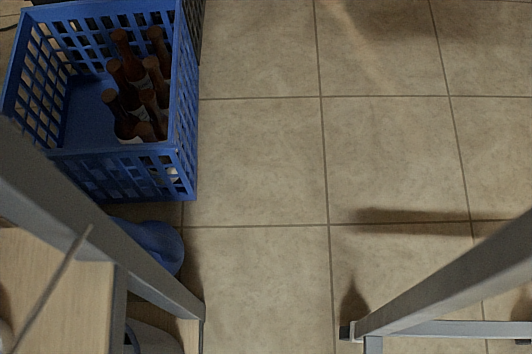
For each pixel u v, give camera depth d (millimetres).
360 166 1047
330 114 1094
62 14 915
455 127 1075
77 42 1001
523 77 1121
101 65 1148
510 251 263
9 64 849
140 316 876
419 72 1130
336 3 1212
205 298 954
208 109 1108
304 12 1203
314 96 1112
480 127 1074
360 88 1117
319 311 939
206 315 942
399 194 1021
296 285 959
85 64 1143
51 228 318
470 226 991
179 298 694
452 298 359
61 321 397
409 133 1072
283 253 983
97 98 1124
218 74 1141
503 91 1107
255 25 1191
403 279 956
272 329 929
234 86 1128
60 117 1073
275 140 1074
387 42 1164
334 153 1059
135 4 906
